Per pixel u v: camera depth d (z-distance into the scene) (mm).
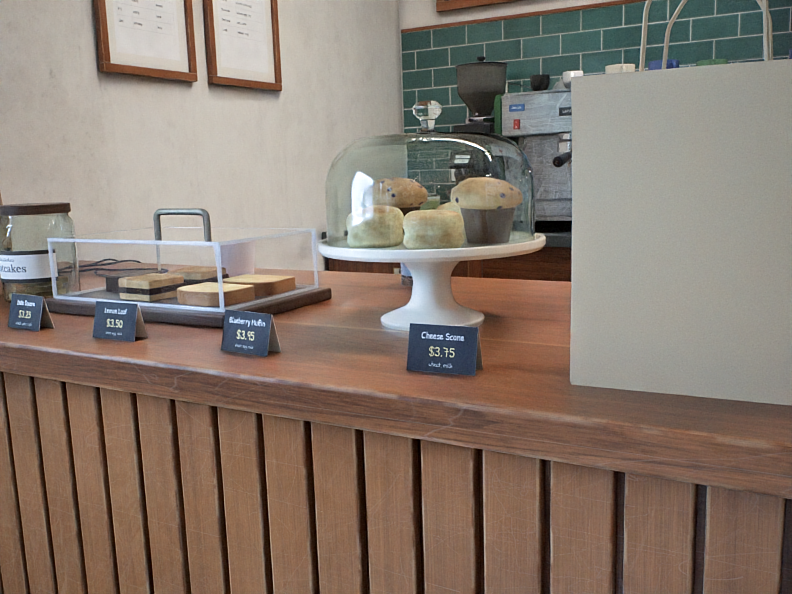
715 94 588
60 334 974
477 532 713
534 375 713
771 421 568
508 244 853
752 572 590
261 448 829
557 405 622
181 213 1133
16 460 1045
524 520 679
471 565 714
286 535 822
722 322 614
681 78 597
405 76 3165
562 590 671
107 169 1946
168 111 2110
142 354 849
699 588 626
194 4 2171
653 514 621
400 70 3179
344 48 2822
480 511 716
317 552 823
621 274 644
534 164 2569
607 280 650
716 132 592
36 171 1775
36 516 1042
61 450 992
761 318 600
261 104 2441
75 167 1865
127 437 924
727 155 591
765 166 582
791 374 599
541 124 2388
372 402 684
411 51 3134
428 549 734
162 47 2065
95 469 964
